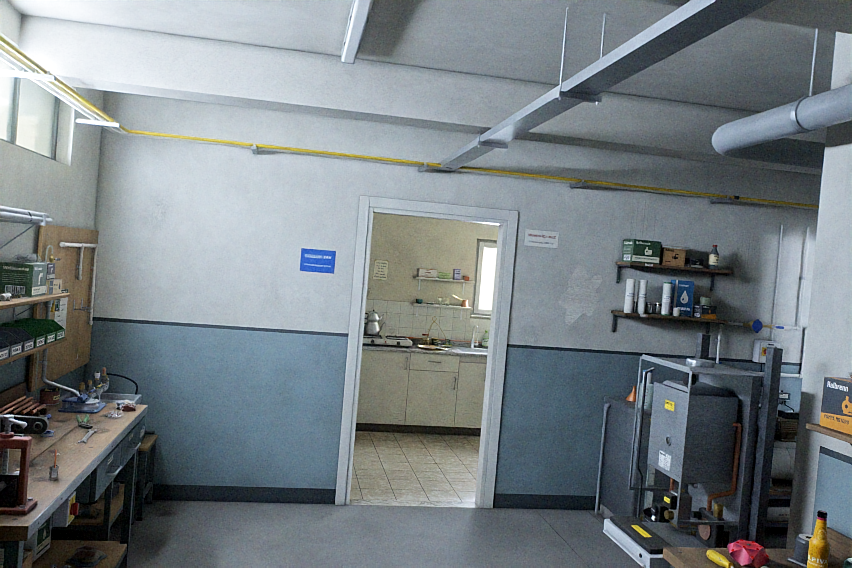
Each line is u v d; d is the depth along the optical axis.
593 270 5.364
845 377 2.478
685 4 1.840
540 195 5.270
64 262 4.052
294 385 5.012
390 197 5.078
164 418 4.868
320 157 4.982
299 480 5.044
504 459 5.301
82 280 4.425
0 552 2.760
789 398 5.286
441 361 7.384
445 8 2.764
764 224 5.596
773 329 5.625
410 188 5.100
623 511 4.943
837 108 2.207
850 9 1.812
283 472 5.022
